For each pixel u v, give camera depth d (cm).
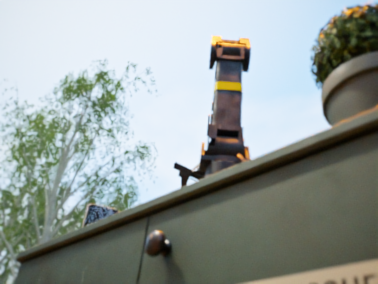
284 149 46.4
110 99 1588.3
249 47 83.7
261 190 47.1
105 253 64.0
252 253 43.4
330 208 39.4
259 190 47.3
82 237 71.2
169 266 51.8
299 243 39.9
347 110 50.8
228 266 44.9
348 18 57.9
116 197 1822.3
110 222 65.8
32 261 81.7
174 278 50.0
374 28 54.1
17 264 1215.7
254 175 49.4
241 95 74.9
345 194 39.0
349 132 41.4
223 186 52.3
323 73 58.4
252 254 43.3
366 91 49.5
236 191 50.0
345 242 36.6
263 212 45.2
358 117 41.3
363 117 40.9
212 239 48.7
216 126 68.4
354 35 54.1
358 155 40.2
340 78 52.5
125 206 1727.4
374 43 53.0
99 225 67.8
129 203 1861.6
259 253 42.7
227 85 76.0
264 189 46.8
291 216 42.2
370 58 50.8
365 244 35.2
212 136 66.8
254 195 47.5
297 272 38.5
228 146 65.5
